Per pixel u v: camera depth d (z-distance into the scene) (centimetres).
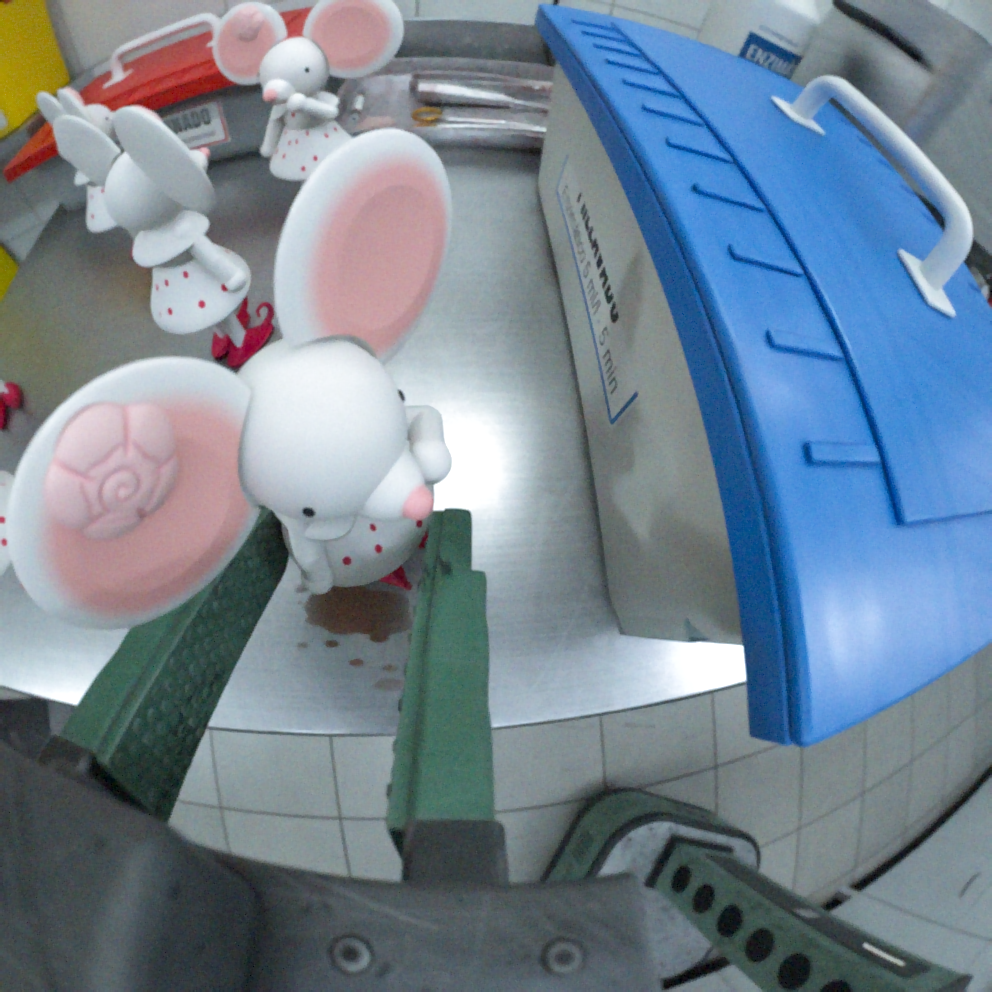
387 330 8.2
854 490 6.6
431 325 21.5
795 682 5.7
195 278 13.4
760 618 6.7
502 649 17.6
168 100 16.4
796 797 99.3
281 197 23.5
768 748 103.2
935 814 98.8
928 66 9.6
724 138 9.7
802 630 5.8
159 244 11.3
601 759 98.7
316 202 5.1
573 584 18.7
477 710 6.9
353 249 6.2
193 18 14.3
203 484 6.0
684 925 64.5
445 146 26.6
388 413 7.3
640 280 12.6
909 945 43.7
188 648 7.9
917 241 10.7
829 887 89.5
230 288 14.4
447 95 27.4
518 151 27.3
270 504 7.2
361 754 92.6
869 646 5.8
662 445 12.5
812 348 7.2
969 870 55.1
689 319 8.4
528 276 23.3
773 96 12.3
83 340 19.0
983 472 7.4
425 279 8.5
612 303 15.2
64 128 6.1
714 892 51.5
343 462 6.8
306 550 10.3
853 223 9.5
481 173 25.9
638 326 13.3
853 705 5.5
